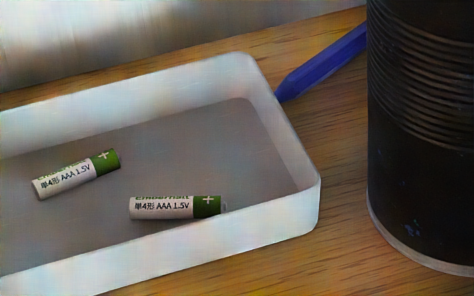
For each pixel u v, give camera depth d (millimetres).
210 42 644
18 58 628
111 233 536
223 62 586
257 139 577
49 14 617
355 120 585
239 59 587
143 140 583
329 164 562
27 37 622
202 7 642
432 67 436
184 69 581
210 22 650
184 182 558
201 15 646
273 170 559
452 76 434
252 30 662
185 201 531
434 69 436
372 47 467
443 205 479
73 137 585
